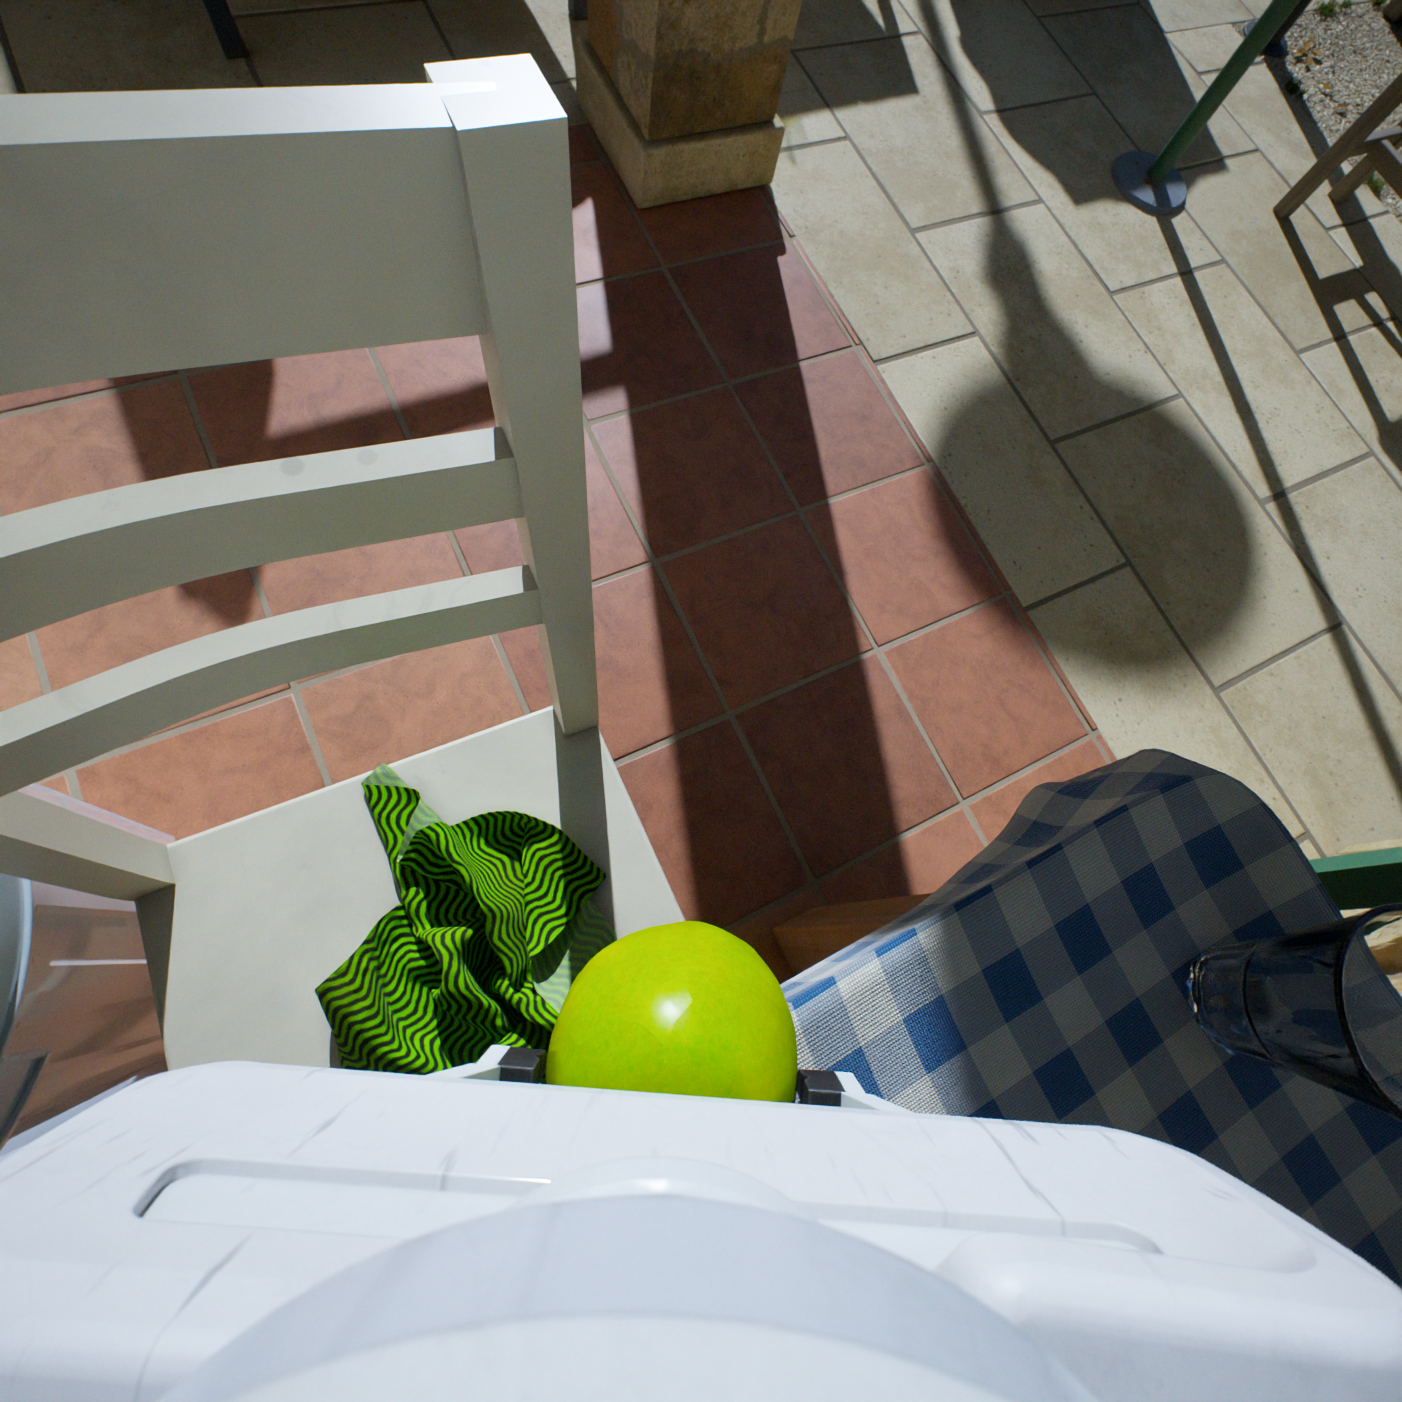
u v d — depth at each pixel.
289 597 1.115
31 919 0.490
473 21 1.572
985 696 1.276
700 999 0.169
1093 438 1.515
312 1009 0.559
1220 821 0.403
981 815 1.205
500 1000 0.582
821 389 1.426
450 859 0.549
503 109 0.211
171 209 0.204
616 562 1.230
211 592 1.095
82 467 1.120
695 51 1.267
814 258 1.533
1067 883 0.374
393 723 1.083
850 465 1.381
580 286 1.401
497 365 0.283
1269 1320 0.074
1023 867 0.368
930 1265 0.096
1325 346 1.742
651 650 1.191
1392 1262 0.350
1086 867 0.378
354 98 0.203
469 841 0.606
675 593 1.233
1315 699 1.405
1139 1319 0.073
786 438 1.374
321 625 0.400
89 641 1.044
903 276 1.562
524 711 1.125
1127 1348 0.072
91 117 0.186
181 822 0.993
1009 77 1.852
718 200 1.537
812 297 1.496
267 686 0.430
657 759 1.137
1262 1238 0.097
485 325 0.274
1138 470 1.509
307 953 0.570
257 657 0.396
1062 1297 0.073
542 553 0.396
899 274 1.562
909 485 1.390
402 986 0.573
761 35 1.294
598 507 1.256
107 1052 0.648
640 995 0.170
